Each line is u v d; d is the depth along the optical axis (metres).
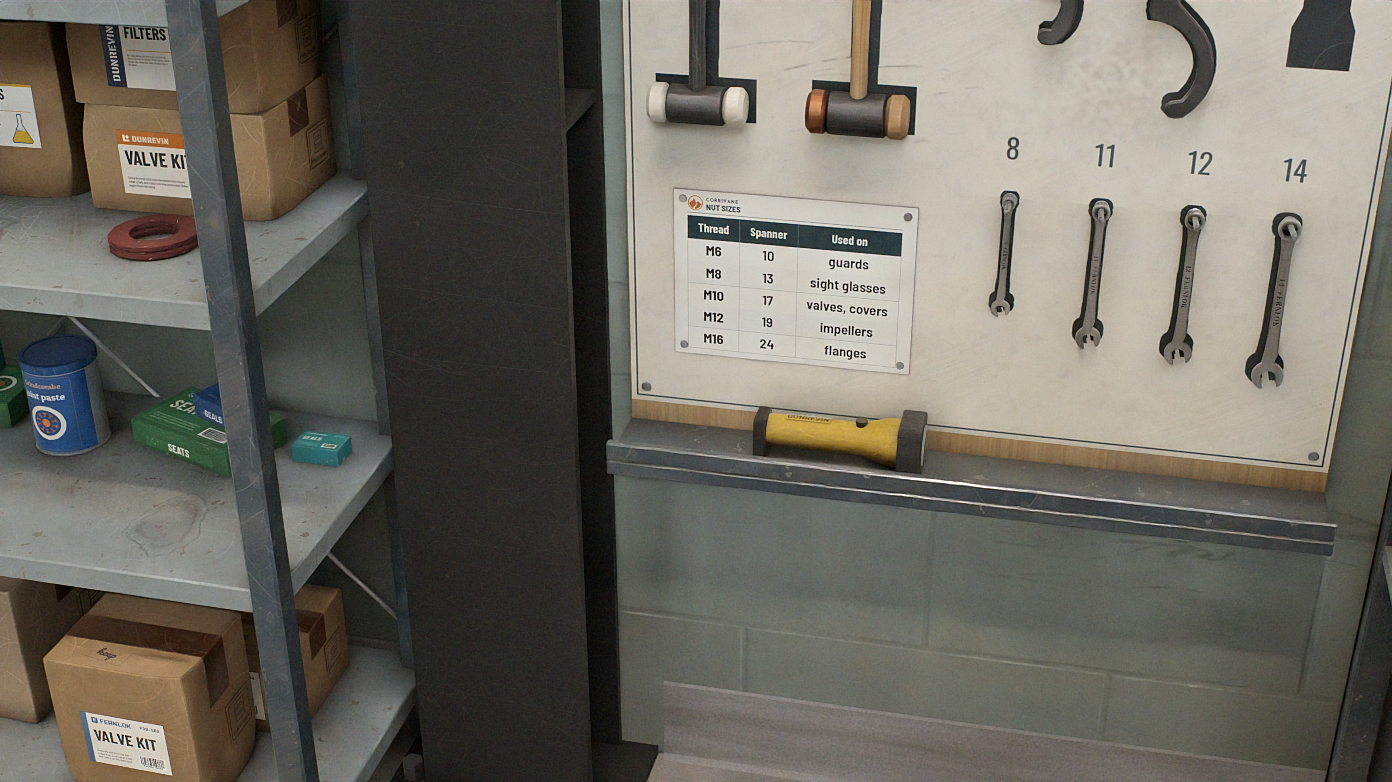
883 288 1.892
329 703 2.198
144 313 1.676
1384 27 1.648
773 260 1.908
